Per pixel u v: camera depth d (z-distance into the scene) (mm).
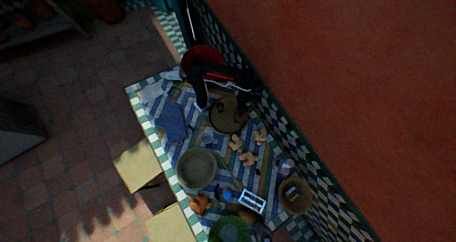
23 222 1349
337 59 434
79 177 1493
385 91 371
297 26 494
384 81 363
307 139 779
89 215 1409
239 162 957
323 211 1048
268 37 643
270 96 876
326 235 1243
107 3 1827
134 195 1491
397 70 332
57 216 1384
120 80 1838
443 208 391
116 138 1634
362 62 383
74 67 1830
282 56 628
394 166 448
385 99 380
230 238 814
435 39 266
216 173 874
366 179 568
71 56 1869
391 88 358
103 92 1772
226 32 951
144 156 1201
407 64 313
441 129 318
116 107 1734
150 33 2084
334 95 504
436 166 358
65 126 1621
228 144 965
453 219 384
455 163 326
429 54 281
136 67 1909
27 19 1650
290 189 909
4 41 1622
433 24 260
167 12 2186
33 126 1502
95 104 1721
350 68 416
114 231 1391
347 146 568
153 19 2160
